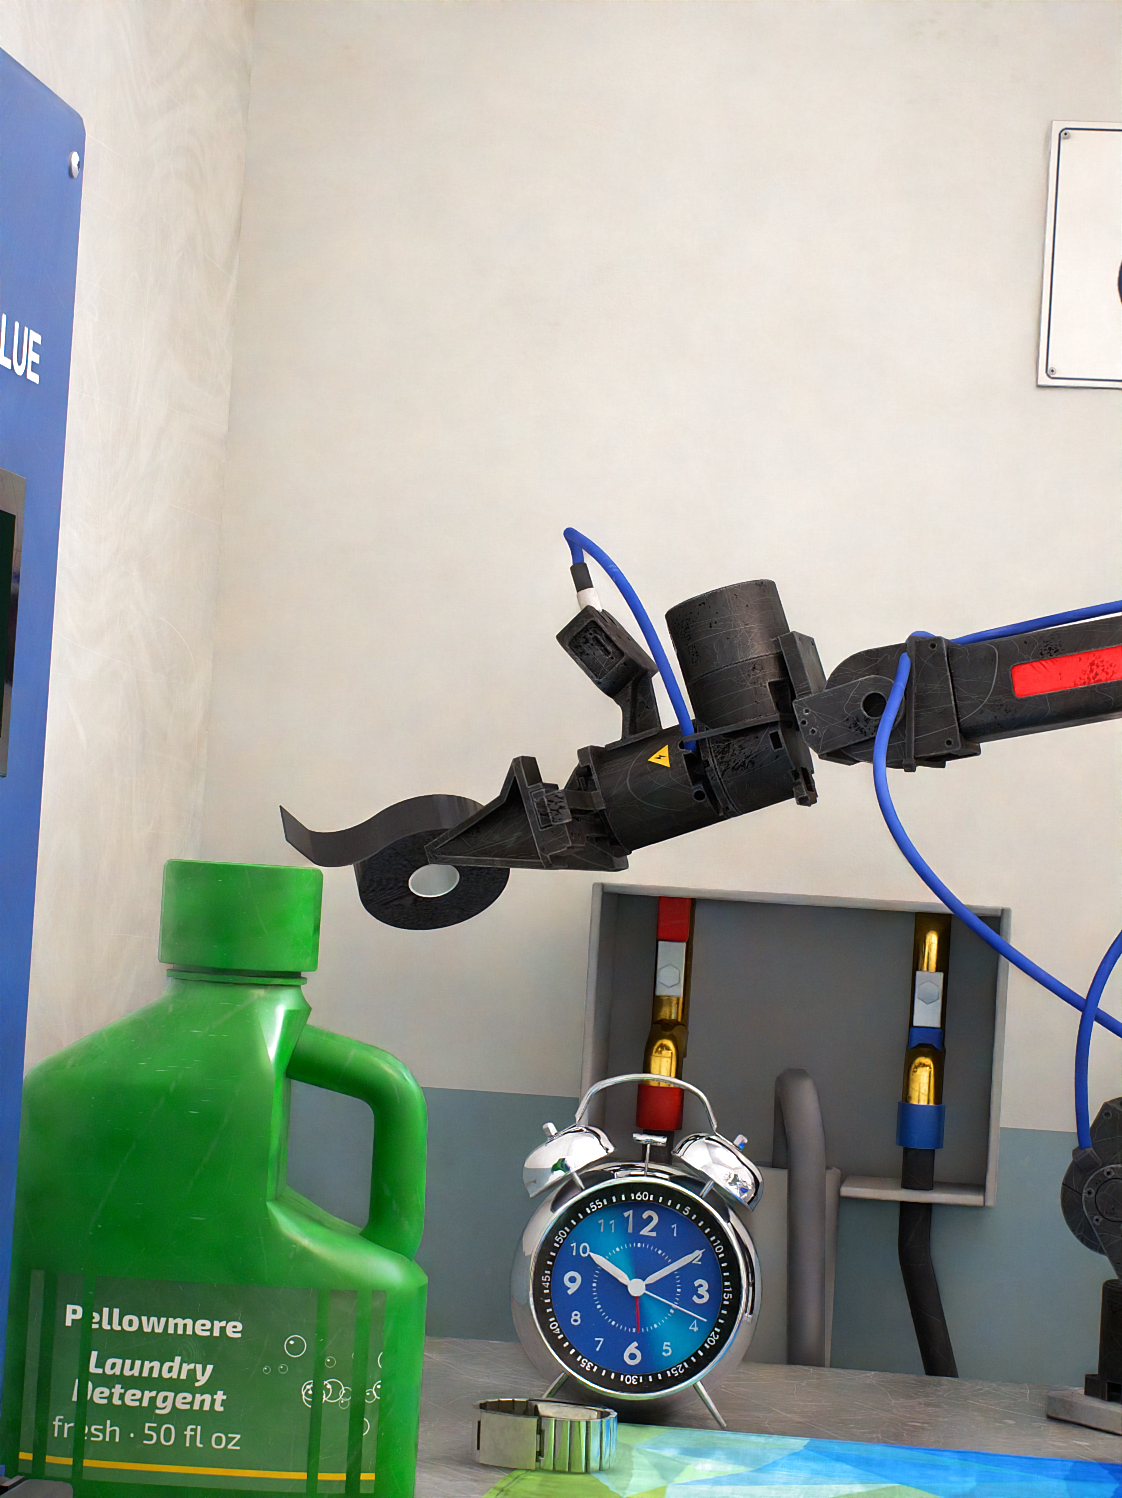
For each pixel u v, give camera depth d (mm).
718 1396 1751
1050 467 2025
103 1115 1335
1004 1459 1602
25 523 966
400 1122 1370
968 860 2021
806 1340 1917
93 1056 1347
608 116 2069
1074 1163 1725
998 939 1670
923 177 2043
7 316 938
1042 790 2017
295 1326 1331
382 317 2082
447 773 2064
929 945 1971
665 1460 1539
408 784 2067
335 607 2078
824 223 2049
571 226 2069
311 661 2078
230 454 2091
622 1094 2036
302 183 2092
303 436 2085
